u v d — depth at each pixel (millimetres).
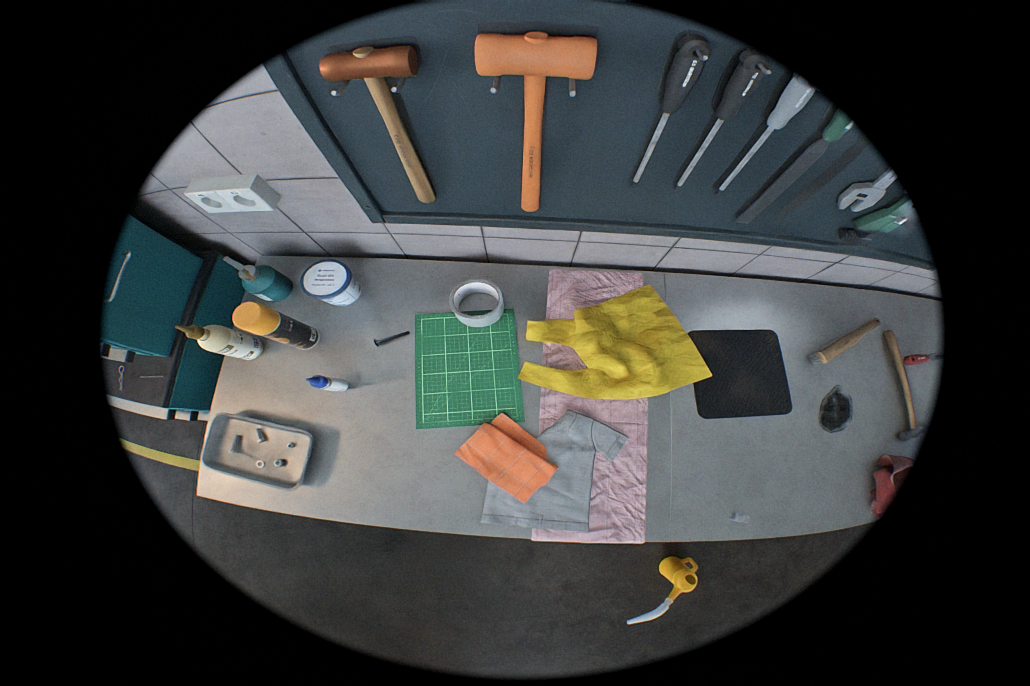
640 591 1349
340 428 727
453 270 843
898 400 741
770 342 785
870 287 858
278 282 771
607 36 299
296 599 1313
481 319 742
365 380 759
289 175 563
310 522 1431
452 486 693
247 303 603
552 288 828
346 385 741
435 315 804
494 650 1264
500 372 763
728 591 1336
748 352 778
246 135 459
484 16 282
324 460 706
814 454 708
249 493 680
